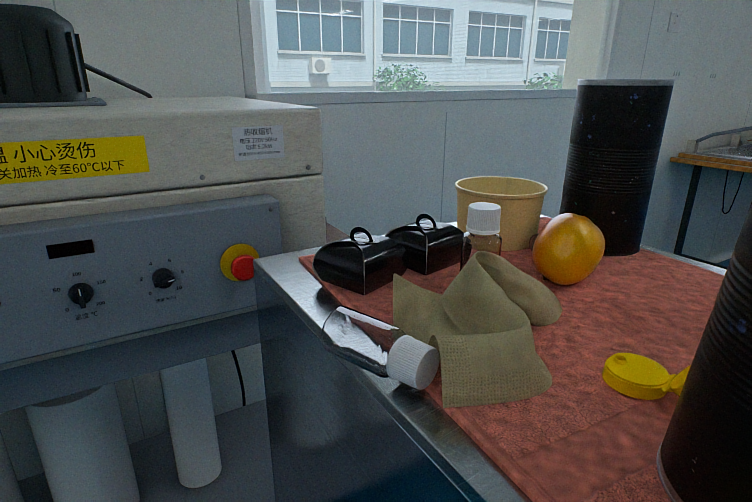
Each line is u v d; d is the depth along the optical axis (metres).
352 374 0.369
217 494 1.138
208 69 1.278
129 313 0.663
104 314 0.646
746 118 2.861
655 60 2.246
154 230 0.646
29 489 1.150
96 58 1.145
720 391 0.209
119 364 0.761
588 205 0.562
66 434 0.929
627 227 0.557
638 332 0.399
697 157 2.396
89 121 0.613
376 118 1.582
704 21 2.351
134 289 0.656
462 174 1.848
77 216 0.633
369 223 1.695
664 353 0.368
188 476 1.142
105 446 0.987
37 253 0.585
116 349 0.751
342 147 1.550
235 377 1.605
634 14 2.075
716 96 2.615
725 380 0.206
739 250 0.206
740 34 2.551
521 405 0.309
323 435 0.456
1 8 0.720
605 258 0.563
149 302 0.672
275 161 0.755
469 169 1.858
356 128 1.555
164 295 0.680
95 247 0.616
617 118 0.519
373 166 1.632
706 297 0.463
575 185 0.571
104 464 0.993
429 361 0.321
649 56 2.214
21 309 0.594
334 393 0.410
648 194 0.556
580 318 0.422
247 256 0.696
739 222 3.248
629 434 0.284
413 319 0.413
